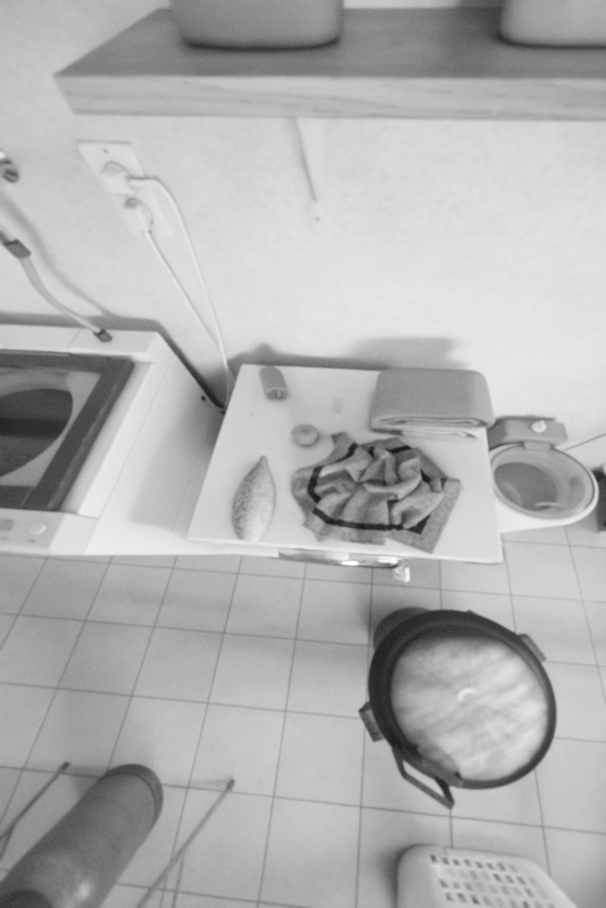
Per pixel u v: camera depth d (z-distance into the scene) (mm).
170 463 753
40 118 372
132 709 1106
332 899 900
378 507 541
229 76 197
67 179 434
